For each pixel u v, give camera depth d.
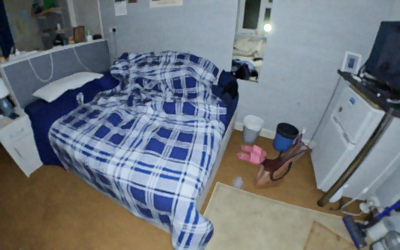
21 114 1.075
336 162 0.975
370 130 0.763
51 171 1.241
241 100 1.724
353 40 0.999
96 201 1.066
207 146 0.824
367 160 0.846
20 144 1.052
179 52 1.667
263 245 0.839
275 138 1.590
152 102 1.118
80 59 1.744
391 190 0.797
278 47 1.312
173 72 1.354
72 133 0.871
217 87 1.599
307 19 1.096
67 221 0.897
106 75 1.367
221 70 1.652
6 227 0.736
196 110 1.044
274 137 1.630
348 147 0.879
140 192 0.651
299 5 1.070
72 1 2.056
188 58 1.488
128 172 0.686
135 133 0.889
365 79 0.953
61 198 1.037
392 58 0.686
